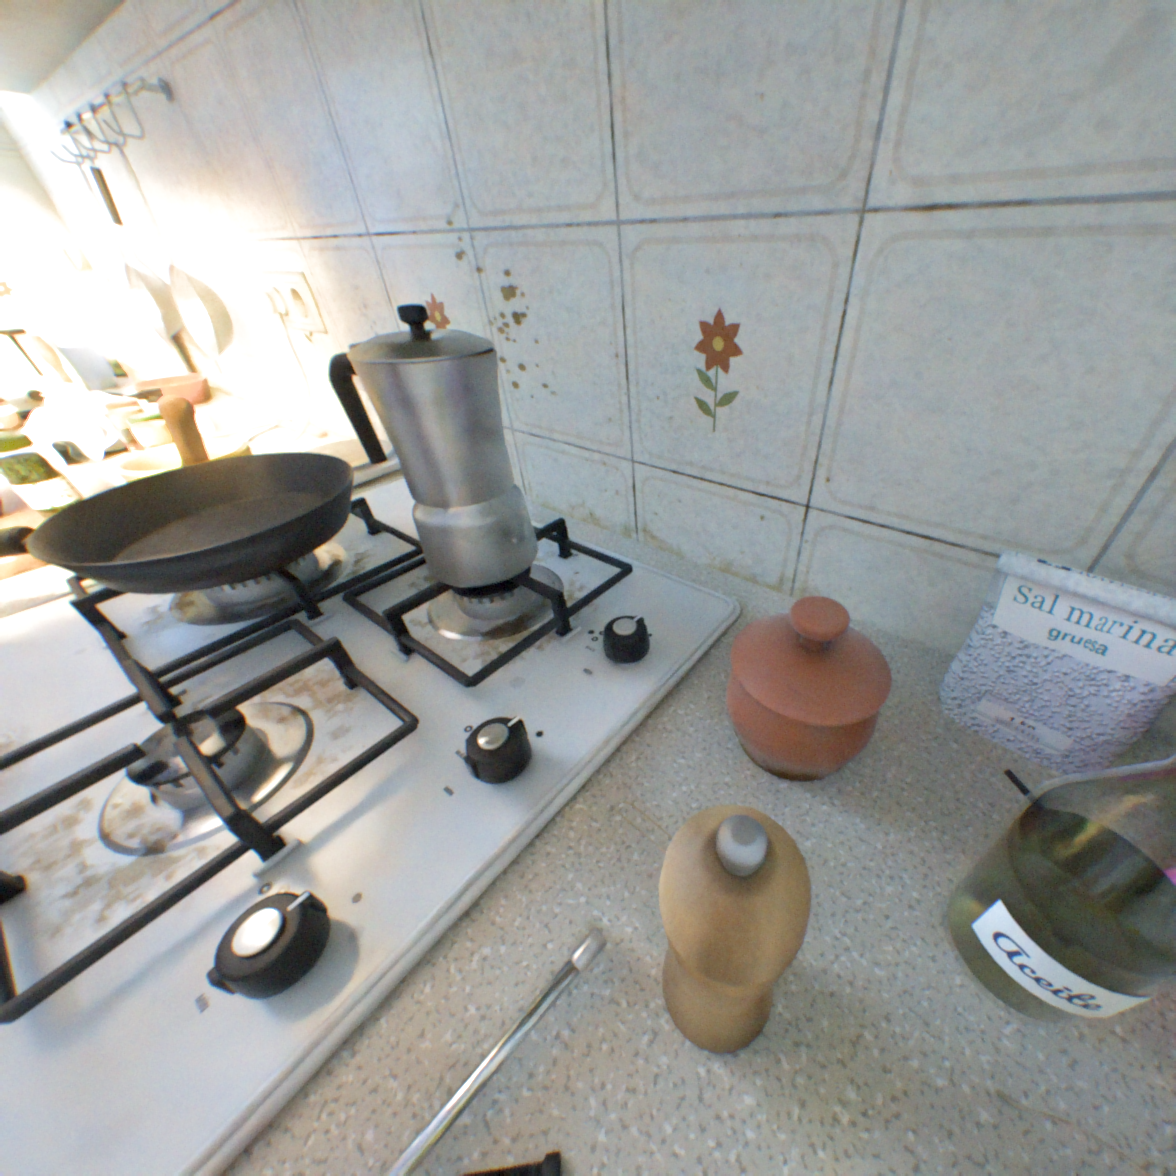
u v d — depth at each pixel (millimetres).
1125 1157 168
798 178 299
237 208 716
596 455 534
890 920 247
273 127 571
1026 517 321
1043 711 301
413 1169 175
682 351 407
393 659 395
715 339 384
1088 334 260
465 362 307
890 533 381
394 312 618
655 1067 204
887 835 282
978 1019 215
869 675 271
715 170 324
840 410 356
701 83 304
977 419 309
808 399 365
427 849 270
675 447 463
